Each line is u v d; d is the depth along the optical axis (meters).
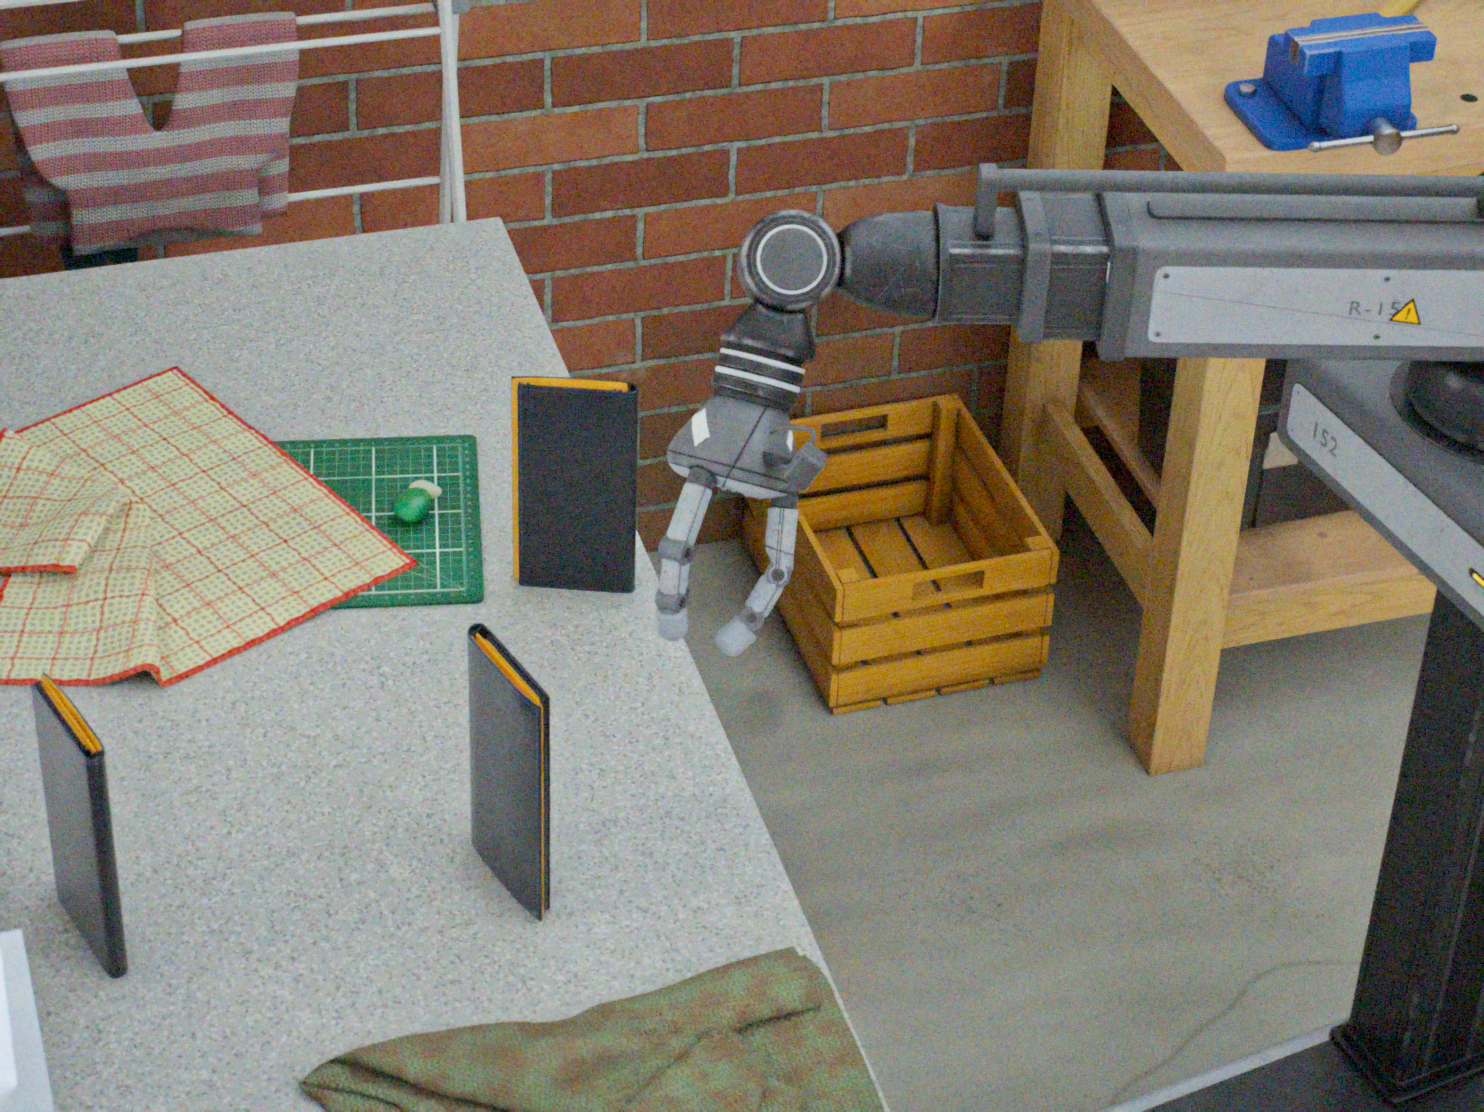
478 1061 1.865
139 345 2.569
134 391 2.505
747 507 3.820
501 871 2.027
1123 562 3.536
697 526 1.953
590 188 3.491
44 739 1.915
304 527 2.351
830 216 3.615
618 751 2.151
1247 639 3.444
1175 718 3.445
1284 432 2.172
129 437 2.446
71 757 1.870
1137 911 3.298
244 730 2.156
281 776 2.116
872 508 3.844
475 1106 1.856
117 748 2.135
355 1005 1.934
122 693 2.185
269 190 3.077
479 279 2.677
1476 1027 2.756
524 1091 1.848
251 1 3.235
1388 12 3.221
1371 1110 2.740
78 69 2.861
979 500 3.742
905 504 3.858
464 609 2.281
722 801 2.110
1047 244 1.966
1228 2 3.260
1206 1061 3.115
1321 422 2.123
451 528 2.361
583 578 2.299
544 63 3.384
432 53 3.334
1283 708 3.598
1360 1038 2.787
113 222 2.998
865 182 3.603
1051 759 3.505
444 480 2.415
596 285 3.567
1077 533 3.878
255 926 1.991
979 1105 3.054
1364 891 3.337
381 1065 1.864
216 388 2.519
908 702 3.583
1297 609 3.442
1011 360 3.753
